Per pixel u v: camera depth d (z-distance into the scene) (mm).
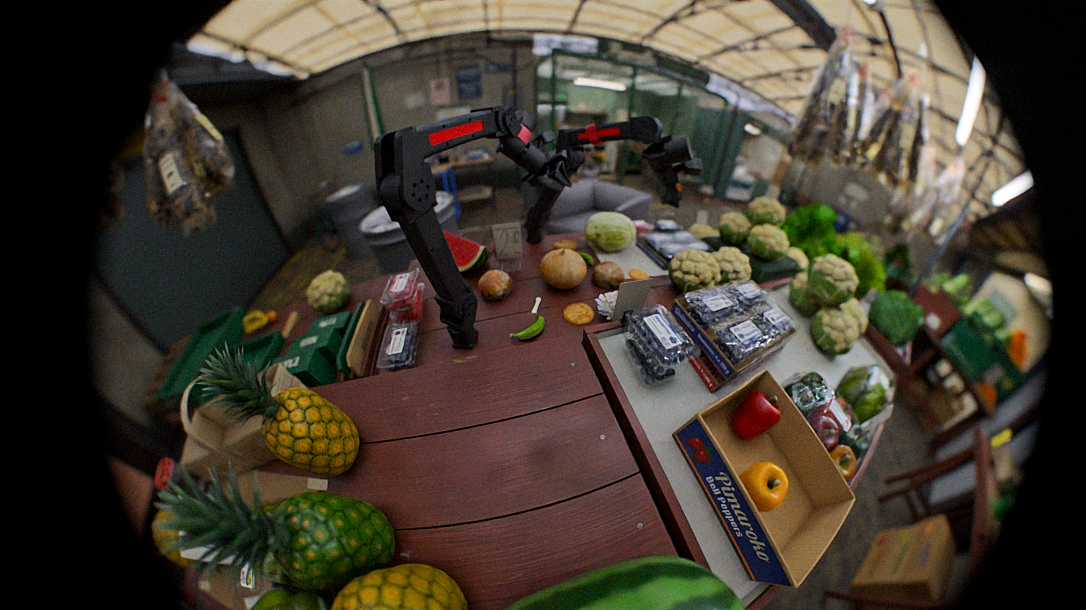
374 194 3327
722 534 240
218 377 90
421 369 416
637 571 138
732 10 1115
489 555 217
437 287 417
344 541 120
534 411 377
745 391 399
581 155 612
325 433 210
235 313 468
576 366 443
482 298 658
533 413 379
